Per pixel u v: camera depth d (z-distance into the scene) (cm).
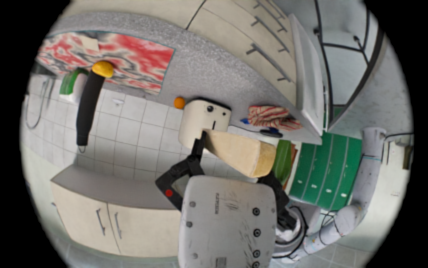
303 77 43.4
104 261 32.5
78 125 19.6
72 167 35.1
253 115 44.0
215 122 43.1
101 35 9.3
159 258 72.0
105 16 6.9
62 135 32.2
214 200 9.8
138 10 12.4
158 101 64.2
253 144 8.8
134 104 61.3
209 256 6.3
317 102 57.3
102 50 14.1
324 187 132.8
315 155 161.5
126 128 60.2
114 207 34.4
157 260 70.6
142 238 40.6
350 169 100.5
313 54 59.6
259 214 9.5
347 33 28.8
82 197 25.1
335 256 50.9
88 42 9.0
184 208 9.0
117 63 21.1
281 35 38.9
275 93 29.3
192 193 9.9
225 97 37.4
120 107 56.7
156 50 17.1
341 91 102.1
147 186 63.2
